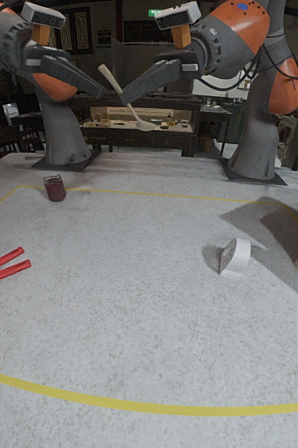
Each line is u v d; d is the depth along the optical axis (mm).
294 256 524
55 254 506
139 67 3759
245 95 4012
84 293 420
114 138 1759
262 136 783
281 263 503
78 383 286
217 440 229
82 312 385
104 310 392
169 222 631
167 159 1071
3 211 652
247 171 864
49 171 924
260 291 435
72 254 509
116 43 3021
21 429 225
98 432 235
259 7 303
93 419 248
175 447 224
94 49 3737
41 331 349
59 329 355
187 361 320
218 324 374
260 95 710
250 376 298
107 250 525
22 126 4447
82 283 440
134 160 1057
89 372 301
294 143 2993
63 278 448
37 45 316
